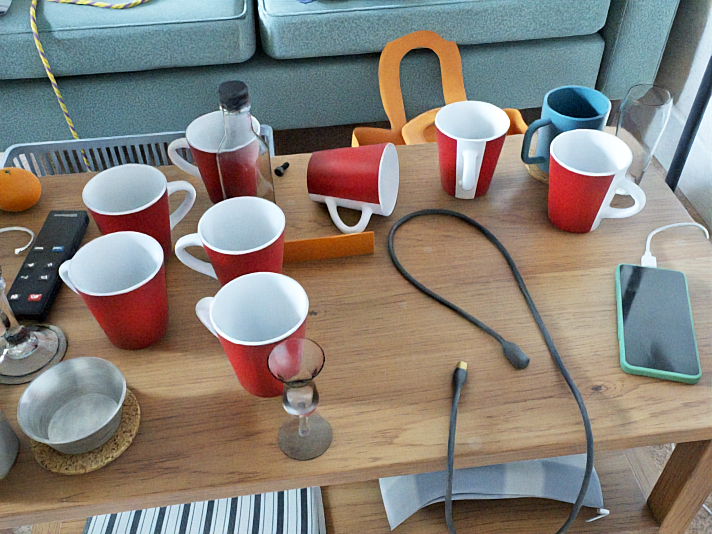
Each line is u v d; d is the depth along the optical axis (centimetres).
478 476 87.0
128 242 73.2
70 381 68.2
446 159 87.8
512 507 89.8
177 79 141.7
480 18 138.3
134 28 131.6
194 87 143.1
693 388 69.4
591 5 139.6
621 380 70.3
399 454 64.7
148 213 76.6
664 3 141.6
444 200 91.3
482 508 89.8
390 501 86.7
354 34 137.3
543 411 67.8
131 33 131.8
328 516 89.4
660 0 141.0
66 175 96.7
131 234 72.7
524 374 71.0
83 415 67.6
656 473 94.7
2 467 63.3
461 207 90.2
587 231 85.9
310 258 83.4
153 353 73.9
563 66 150.6
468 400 68.8
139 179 82.2
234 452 65.2
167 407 68.9
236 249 79.7
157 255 71.8
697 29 149.7
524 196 91.6
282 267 82.8
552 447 65.4
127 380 71.4
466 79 149.7
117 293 66.5
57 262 81.4
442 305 78.0
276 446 65.6
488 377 70.8
